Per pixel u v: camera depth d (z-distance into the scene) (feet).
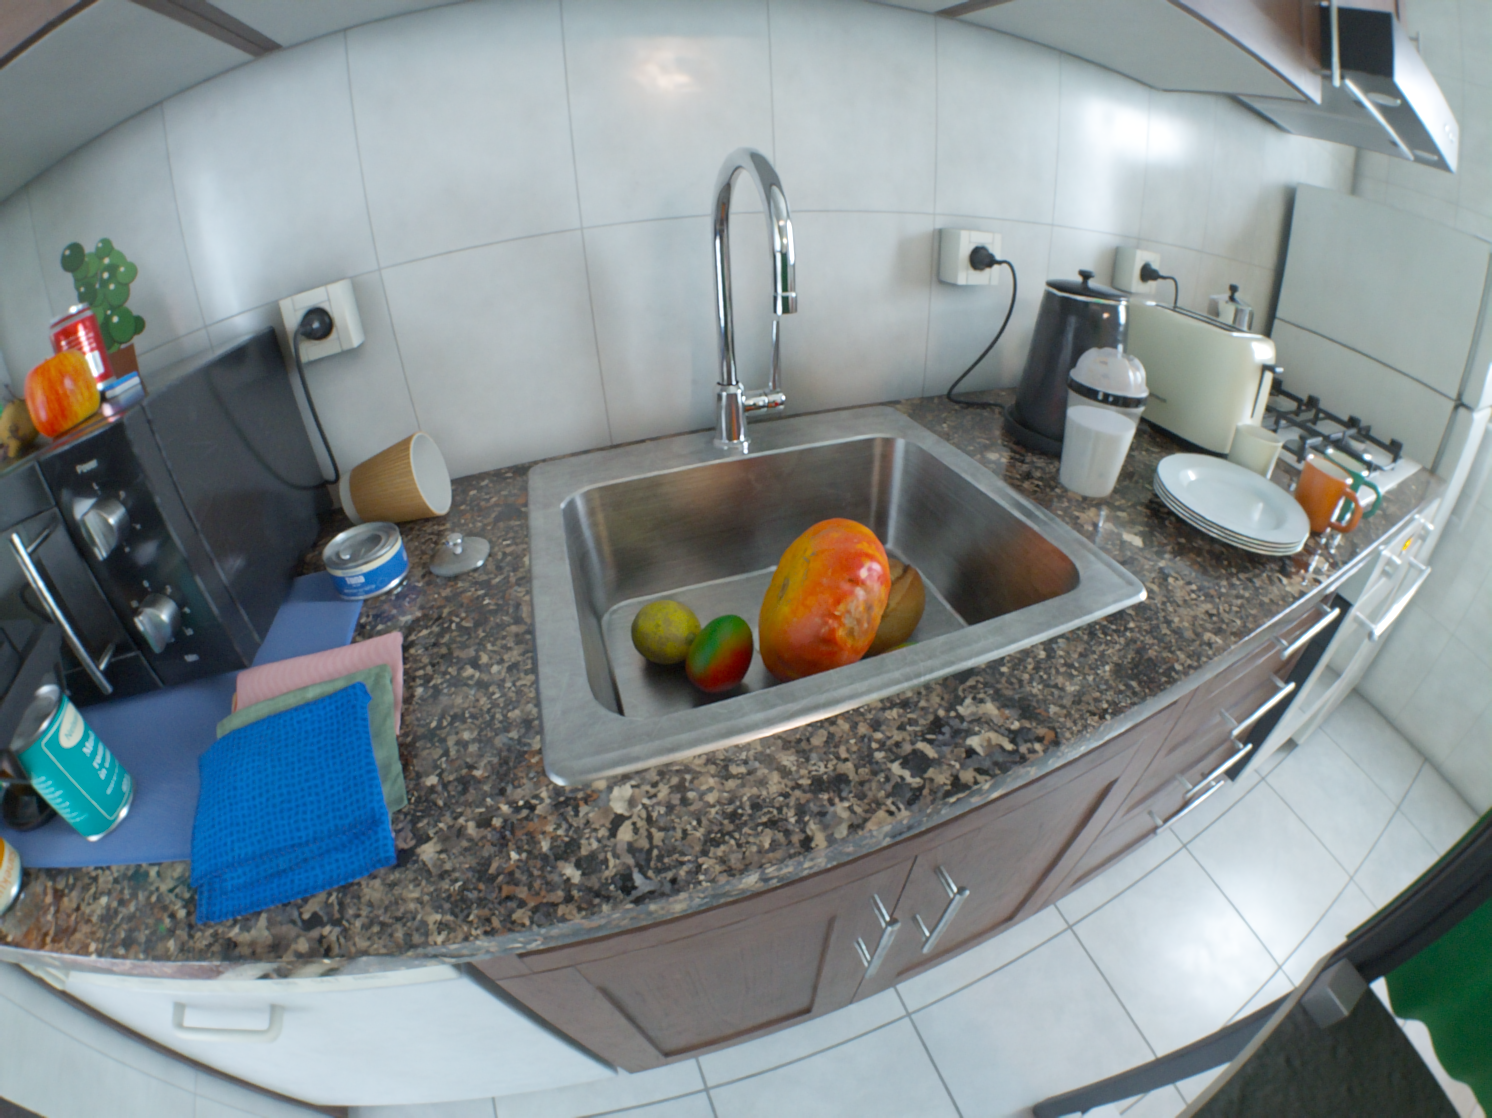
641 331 2.346
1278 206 2.932
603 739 1.230
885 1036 2.815
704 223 2.169
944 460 2.295
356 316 1.873
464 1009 1.381
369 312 1.921
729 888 0.984
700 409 2.628
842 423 2.638
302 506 1.862
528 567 1.805
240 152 1.372
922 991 3.027
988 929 2.707
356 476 1.931
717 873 0.974
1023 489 2.085
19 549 0.770
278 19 0.981
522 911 0.907
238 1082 1.542
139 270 1.405
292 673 1.323
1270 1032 0.794
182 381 1.134
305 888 0.876
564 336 2.254
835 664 1.768
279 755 1.050
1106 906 3.275
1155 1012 2.560
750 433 2.577
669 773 1.162
